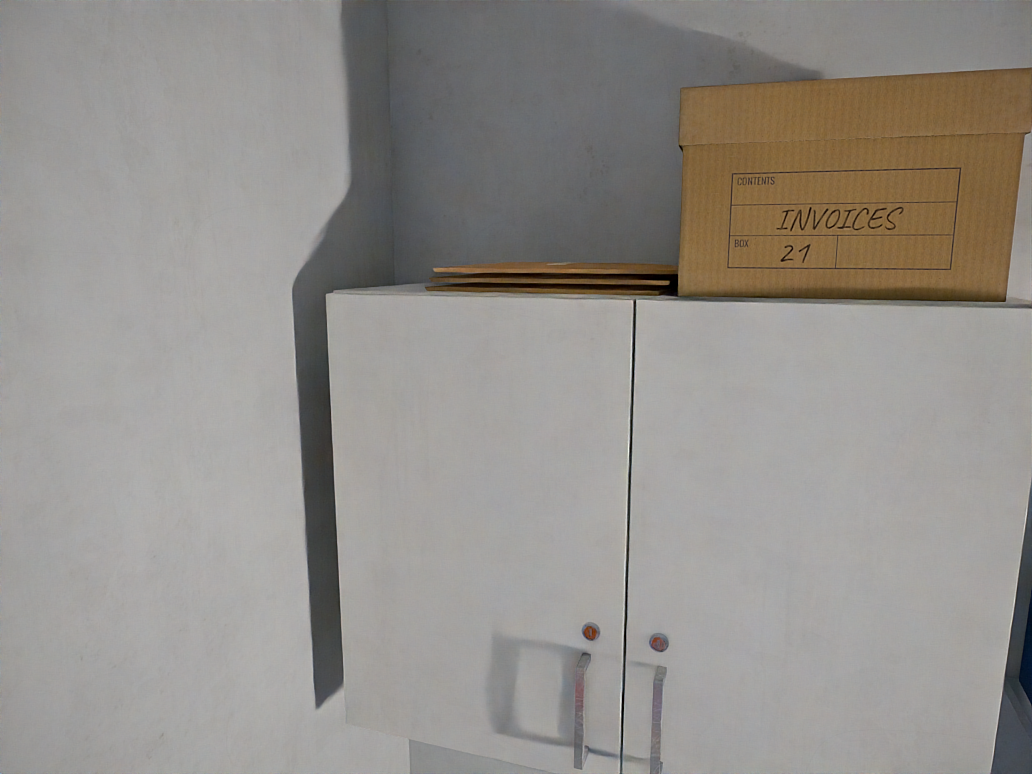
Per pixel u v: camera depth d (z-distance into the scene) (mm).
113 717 747
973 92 702
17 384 631
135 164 733
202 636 863
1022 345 709
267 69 911
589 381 856
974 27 925
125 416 741
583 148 1110
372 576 1003
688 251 809
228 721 915
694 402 821
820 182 759
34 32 625
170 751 825
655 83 1061
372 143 1155
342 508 1000
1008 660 1039
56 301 661
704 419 821
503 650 956
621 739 932
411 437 946
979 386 727
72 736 703
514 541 924
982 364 723
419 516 963
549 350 866
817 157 755
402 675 1016
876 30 960
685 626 870
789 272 783
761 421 801
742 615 845
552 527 904
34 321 642
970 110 705
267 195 926
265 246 928
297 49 964
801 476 797
